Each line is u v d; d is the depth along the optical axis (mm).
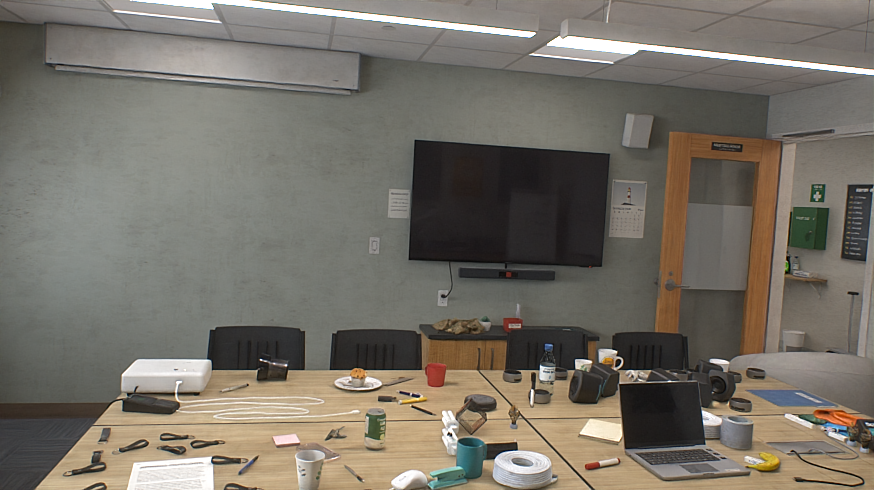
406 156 4579
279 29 3856
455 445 2083
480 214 4635
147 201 4260
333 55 4334
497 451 2066
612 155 4889
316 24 3697
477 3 3136
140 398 2359
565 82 4775
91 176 4182
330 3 2197
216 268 4376
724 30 3369
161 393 2543
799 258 7541
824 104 4571
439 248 4593
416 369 3350
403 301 4647
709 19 3189
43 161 4120
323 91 4369
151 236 4280
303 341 3240
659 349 3681
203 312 4379
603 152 4873
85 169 4172
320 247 4504
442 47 4093
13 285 4136
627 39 2419
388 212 4578
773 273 5065
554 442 2251
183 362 2663
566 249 4784
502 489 1861
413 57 4434
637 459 2111
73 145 4148
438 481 1855
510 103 4703
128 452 1974
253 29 3895
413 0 2252
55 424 4130
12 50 4042
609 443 2267
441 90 4596
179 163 4283
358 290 4578
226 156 4338
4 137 4067
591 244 4821
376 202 4560
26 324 4167
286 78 4284
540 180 4707
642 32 2429
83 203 4184
